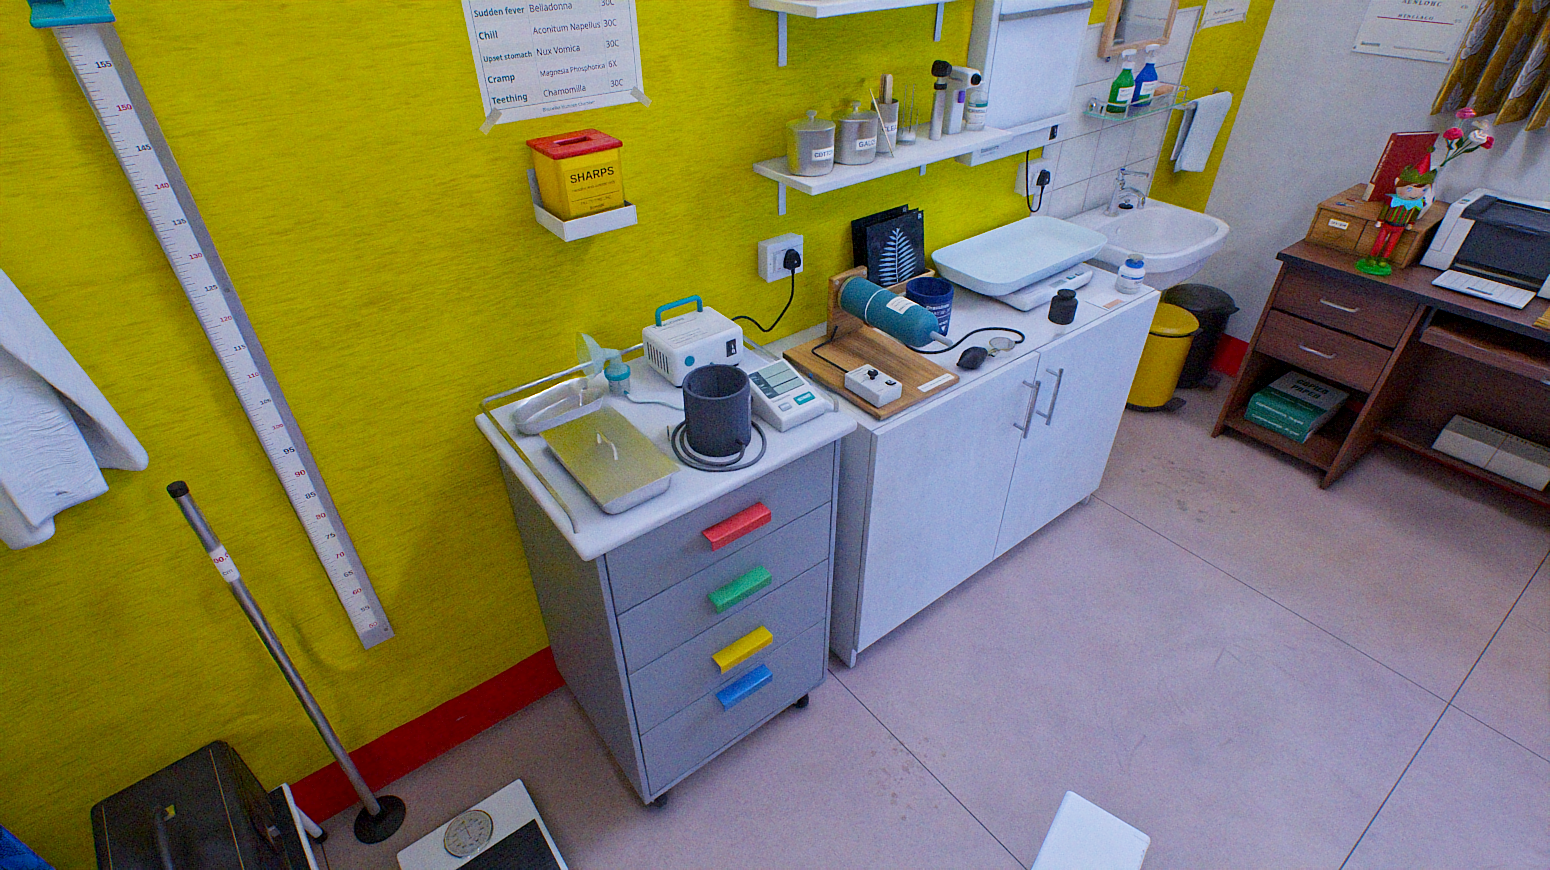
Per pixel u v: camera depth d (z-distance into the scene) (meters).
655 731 1.529
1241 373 2.729
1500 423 2.560
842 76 1.656
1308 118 2.702
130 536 1.215
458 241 1.316
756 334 1.861
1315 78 2.644
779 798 1.775
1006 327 1.955
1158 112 2.524
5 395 0.961
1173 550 2.419
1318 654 2.092
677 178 1.523
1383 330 2.340
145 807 1.301
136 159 0.997
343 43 1.086
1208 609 2.223
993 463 1.973
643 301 1.611
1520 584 2.292
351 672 1.595
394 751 1.771
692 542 1.324
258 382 1.212
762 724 1.931
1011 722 1.930
